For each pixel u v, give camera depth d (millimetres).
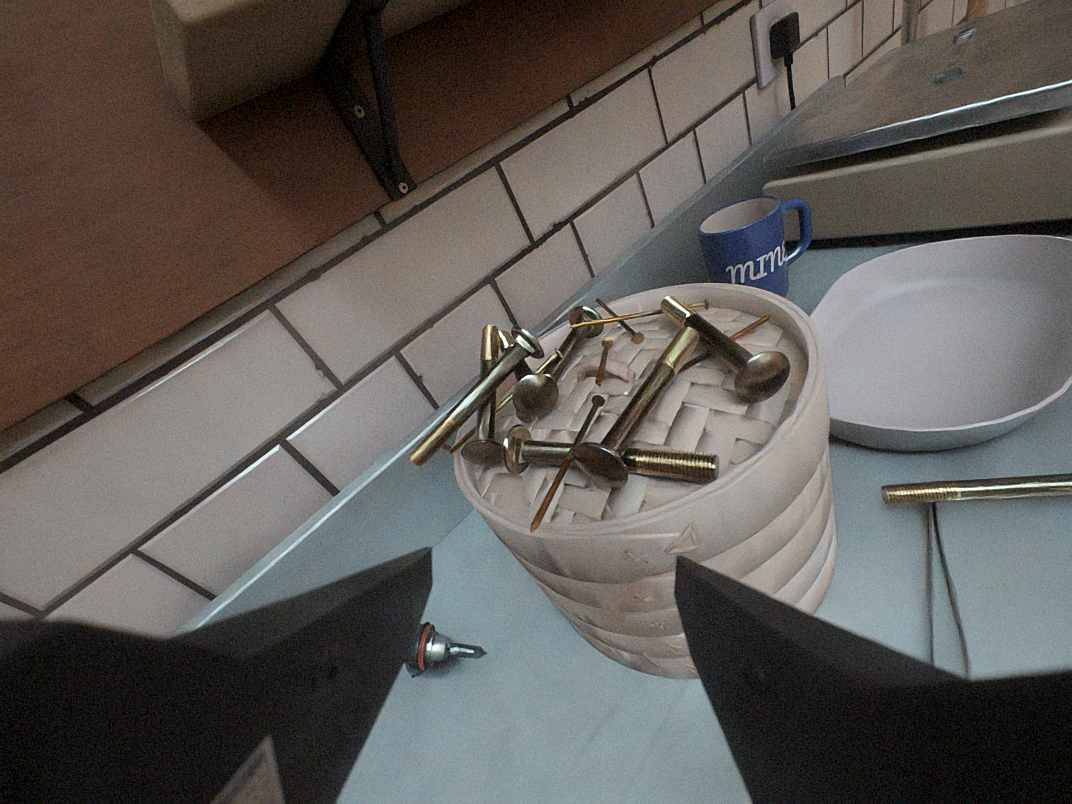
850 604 235
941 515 248
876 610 228
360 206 341
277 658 57
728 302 269
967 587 220
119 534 314
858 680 51
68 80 244
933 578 221
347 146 326
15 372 256
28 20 231
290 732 60
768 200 444
